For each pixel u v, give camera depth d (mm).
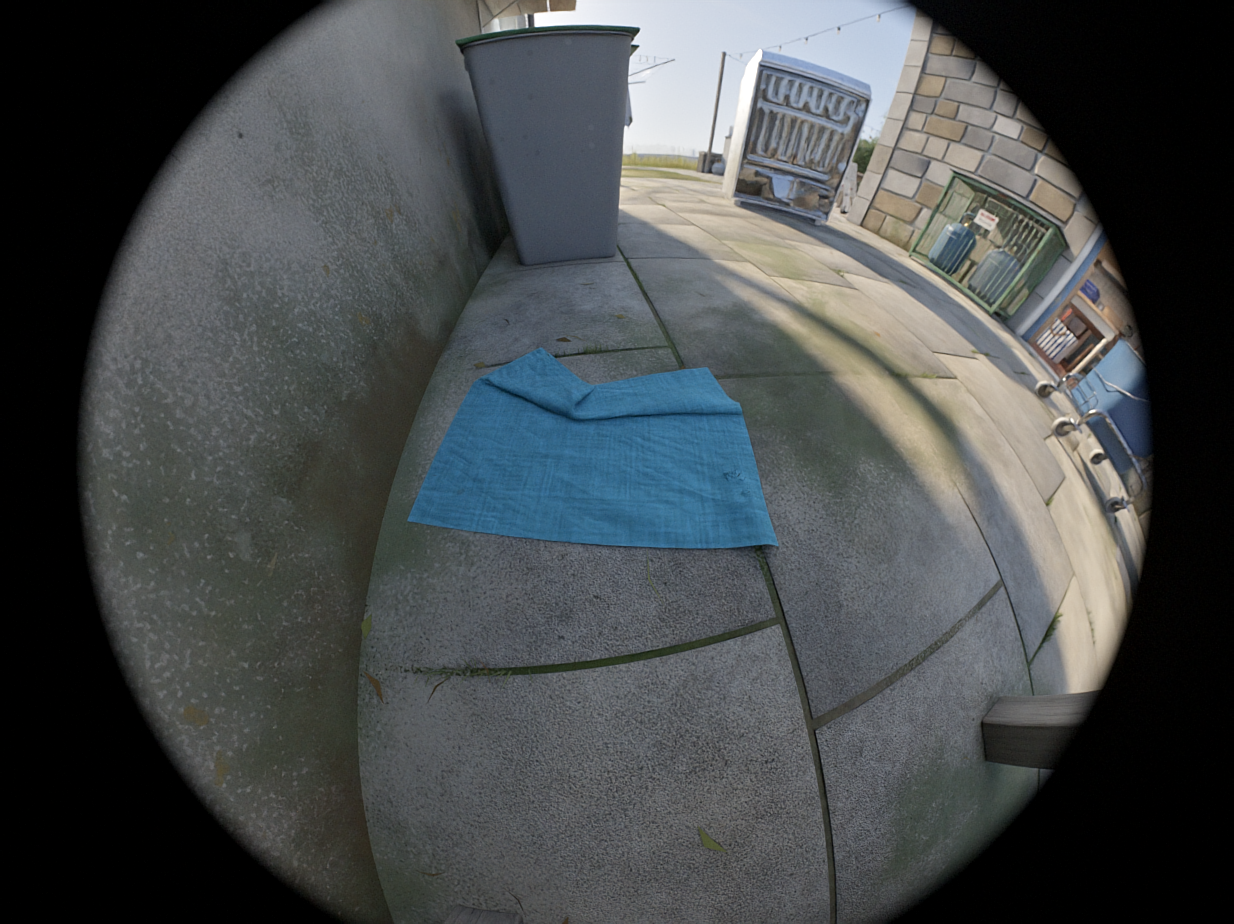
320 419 171
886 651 163
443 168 344
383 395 255
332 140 116
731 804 115
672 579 212
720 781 126
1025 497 229
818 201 1198
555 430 297
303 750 78
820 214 1249
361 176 172
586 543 228
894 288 708
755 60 670
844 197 2395
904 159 1132
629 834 107
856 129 746
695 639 187
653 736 148
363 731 130
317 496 161
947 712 116
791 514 241
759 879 73
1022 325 796
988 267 804
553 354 380
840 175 1007
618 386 335
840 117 726
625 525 236
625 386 335
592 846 101
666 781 129
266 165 68
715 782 126
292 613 117
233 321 86
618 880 83
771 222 1108
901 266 1022
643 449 282
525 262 590
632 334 407
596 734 149
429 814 102
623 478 263
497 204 698
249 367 104
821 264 724
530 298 488
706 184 2334
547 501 249
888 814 79
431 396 335
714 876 80
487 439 290
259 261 95
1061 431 300
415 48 148
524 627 191
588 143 380
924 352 447
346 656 151
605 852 98
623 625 193
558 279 539
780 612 197
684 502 249
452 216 407
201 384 70
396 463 270
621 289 503
